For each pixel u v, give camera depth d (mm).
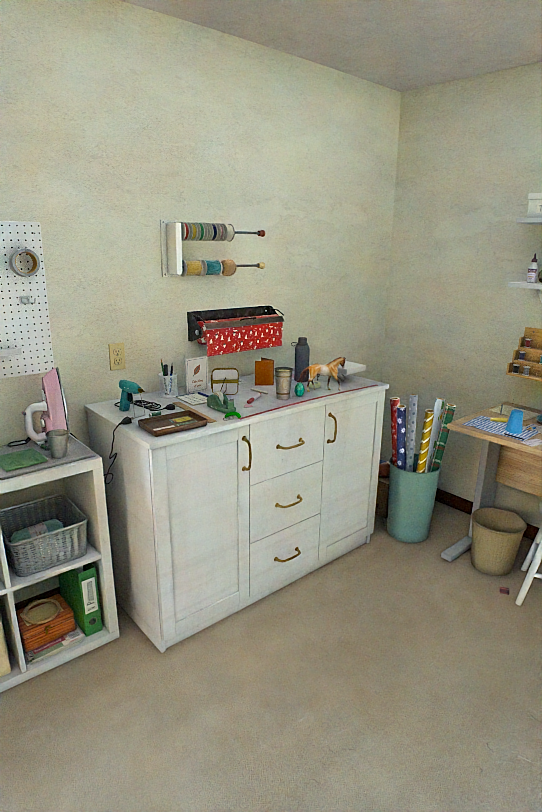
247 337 2479
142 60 1977
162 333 2324
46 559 1844
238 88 2281
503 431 2346
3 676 1829
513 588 2437
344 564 2623
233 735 1672
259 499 2150
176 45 2050
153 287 2243
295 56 2437
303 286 2821
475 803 1452
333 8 1922
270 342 2582
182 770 1548
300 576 2508
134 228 2124
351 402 2401
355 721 1730
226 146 2312
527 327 2671
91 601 2017
